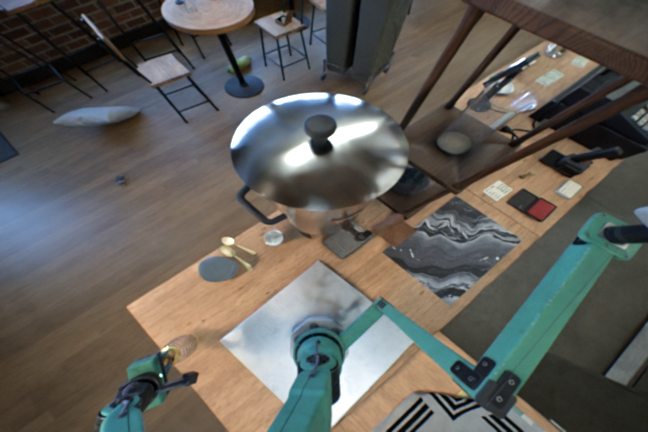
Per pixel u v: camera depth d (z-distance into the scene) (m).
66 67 2.221
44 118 2.045
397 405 0.664
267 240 0.737
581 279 0.258
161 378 0.450
